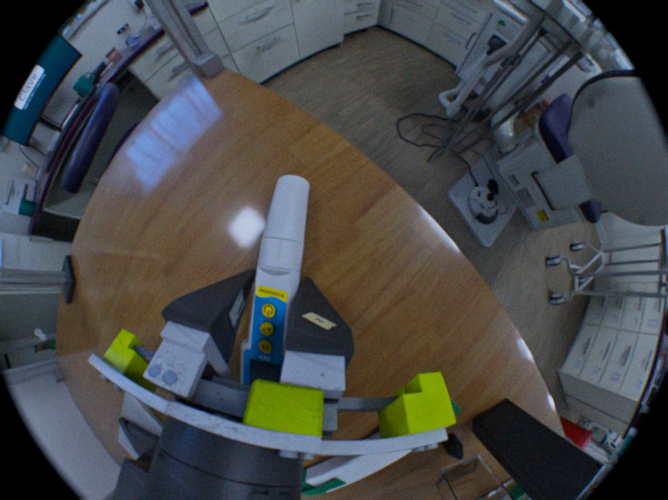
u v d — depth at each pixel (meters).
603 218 0.757
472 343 0.124
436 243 0.132
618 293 0.289
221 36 0.466
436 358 0.124
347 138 0.962
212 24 0.380
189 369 0.053
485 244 0.868
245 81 0.149
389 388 0.123
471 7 0.433
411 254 0.131
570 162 0.304
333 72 1.018
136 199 0.139
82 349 0.123
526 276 0.881
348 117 0.976
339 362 0.066
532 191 0.547
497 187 0.863
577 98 0.157
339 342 0.070
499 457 0.065
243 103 0.146
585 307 0.834
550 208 0.500
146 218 0.137
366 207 0.135
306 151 0.139
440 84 1.010
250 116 0.144
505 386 0.119
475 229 0.876
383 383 0.123
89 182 0.220
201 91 0.150
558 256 0.784
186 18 0.073
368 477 0.112
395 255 0.131
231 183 0.138
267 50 0.756
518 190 0.616
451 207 0.923
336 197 0.135
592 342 0.586
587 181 0.271
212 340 0.067
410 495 0.106
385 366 0.125
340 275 0.131
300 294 0.101
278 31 0.668
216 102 0.147
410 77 1.013
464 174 0.940
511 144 0.541
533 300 0.866
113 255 0.135
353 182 0.136
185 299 0.074
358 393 0.123
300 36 0.783
